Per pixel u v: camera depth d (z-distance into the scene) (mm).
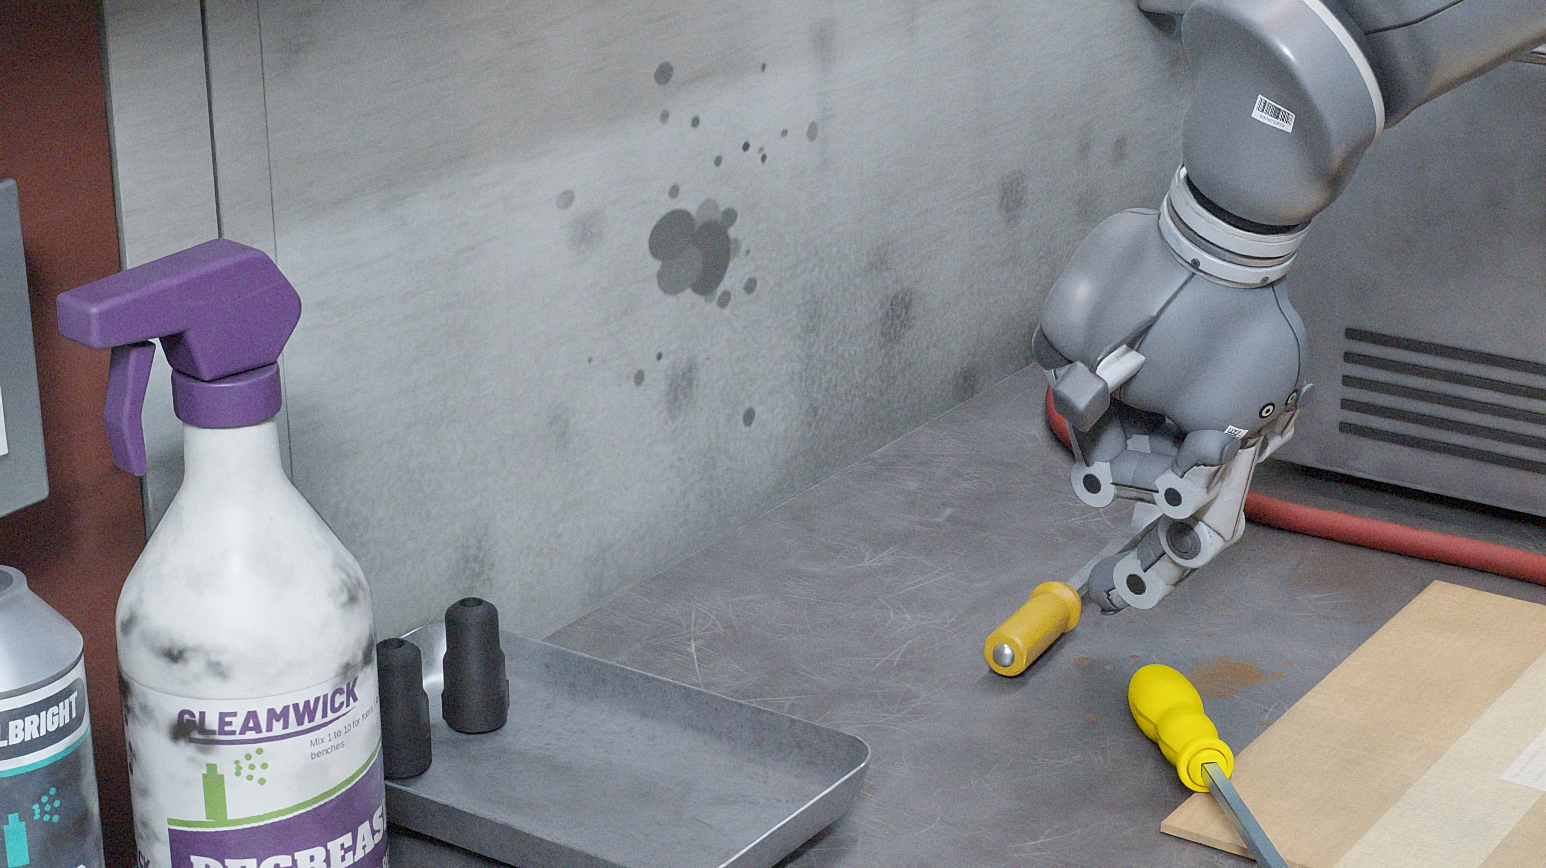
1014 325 1674
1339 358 1450
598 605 1366
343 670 983
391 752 1151
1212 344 1153
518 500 1295
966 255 1607
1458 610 1330
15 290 944
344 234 1159
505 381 1270
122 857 1119
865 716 1240
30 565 1047
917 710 1245
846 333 1512
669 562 1411
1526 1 995
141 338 928
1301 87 1053
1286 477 1508
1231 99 1089
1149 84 1763
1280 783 1166
